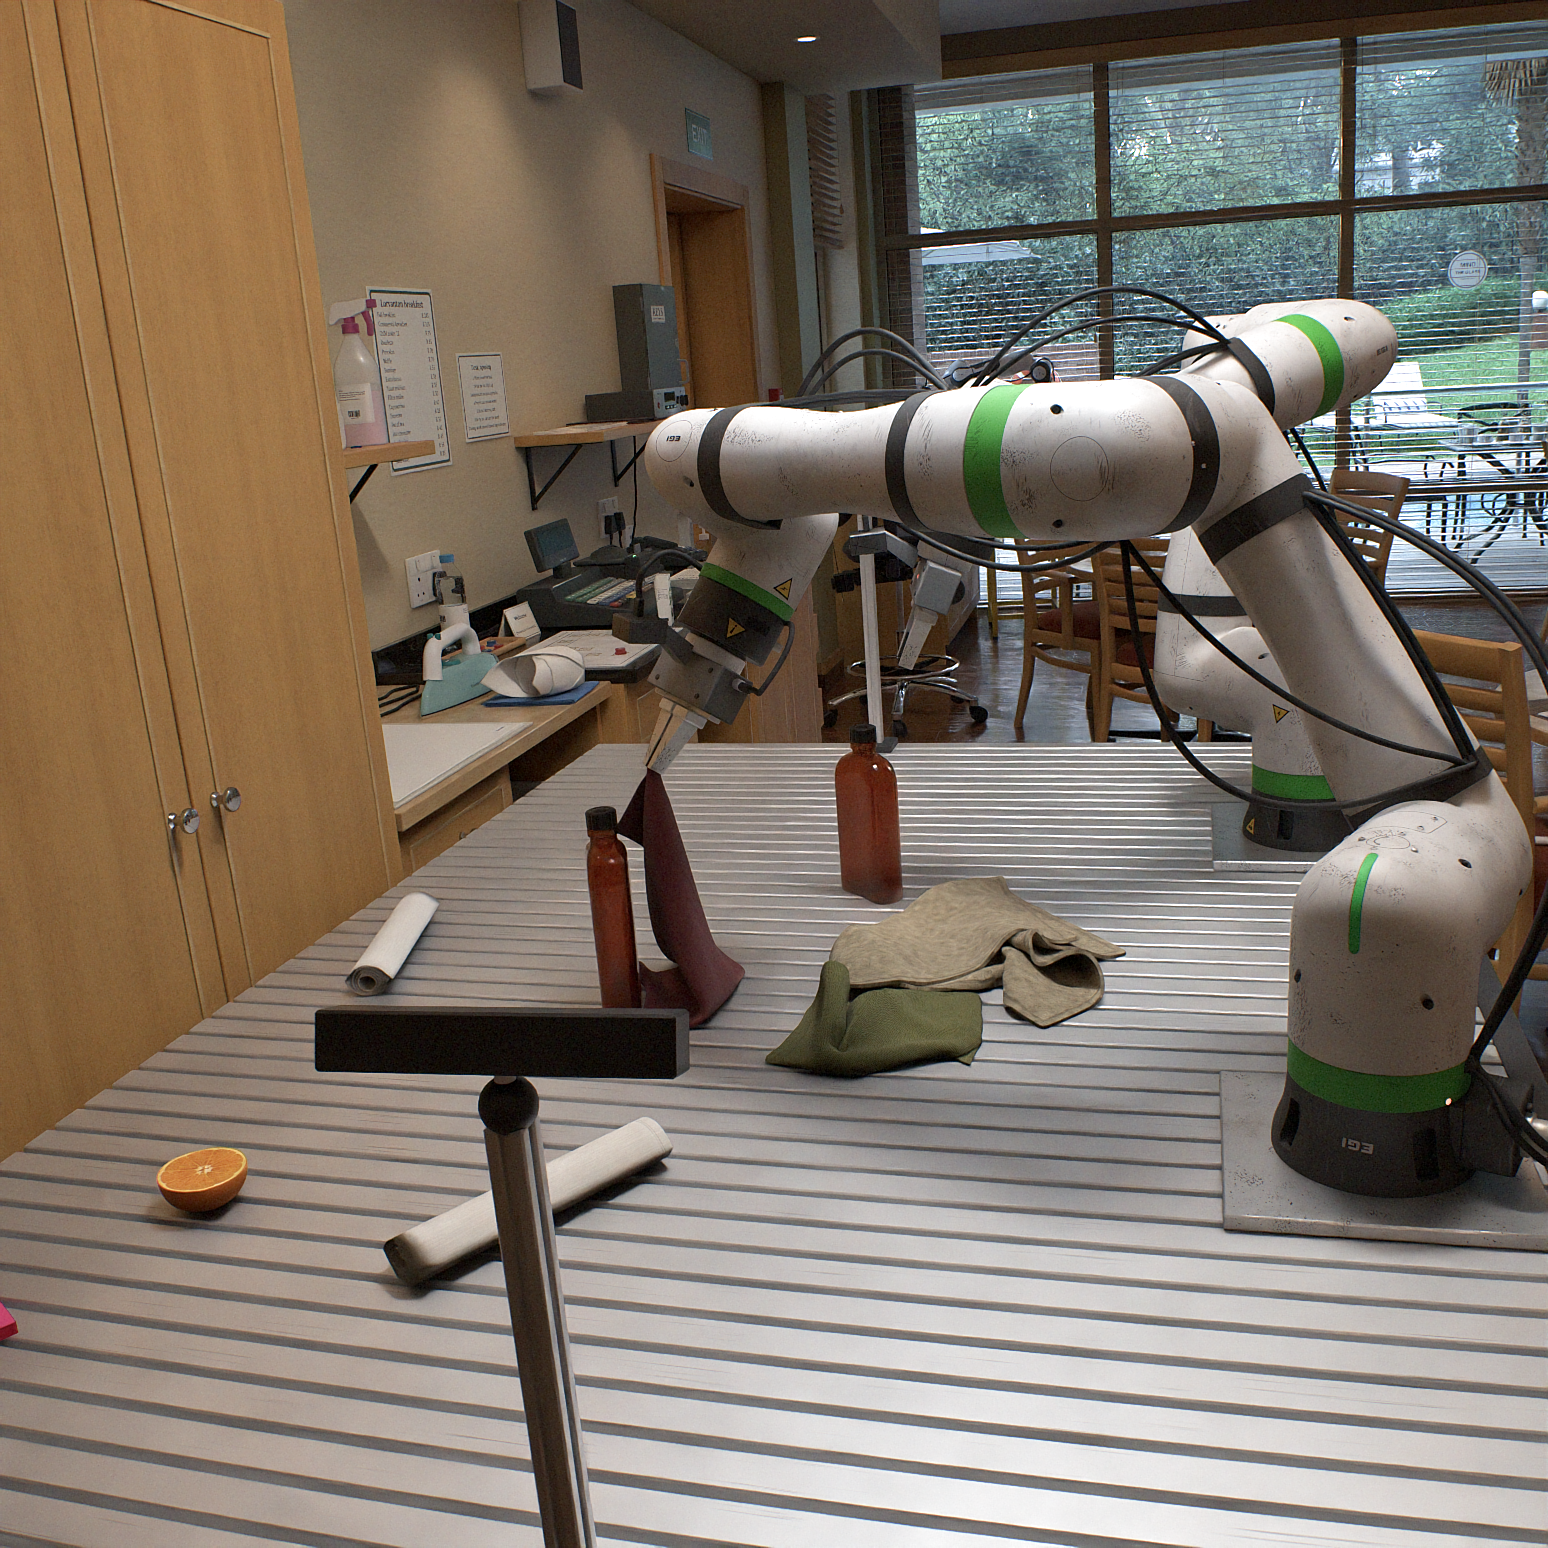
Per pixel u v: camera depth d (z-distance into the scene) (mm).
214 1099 1415
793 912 1792
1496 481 7915
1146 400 1111
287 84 1890
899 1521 849
